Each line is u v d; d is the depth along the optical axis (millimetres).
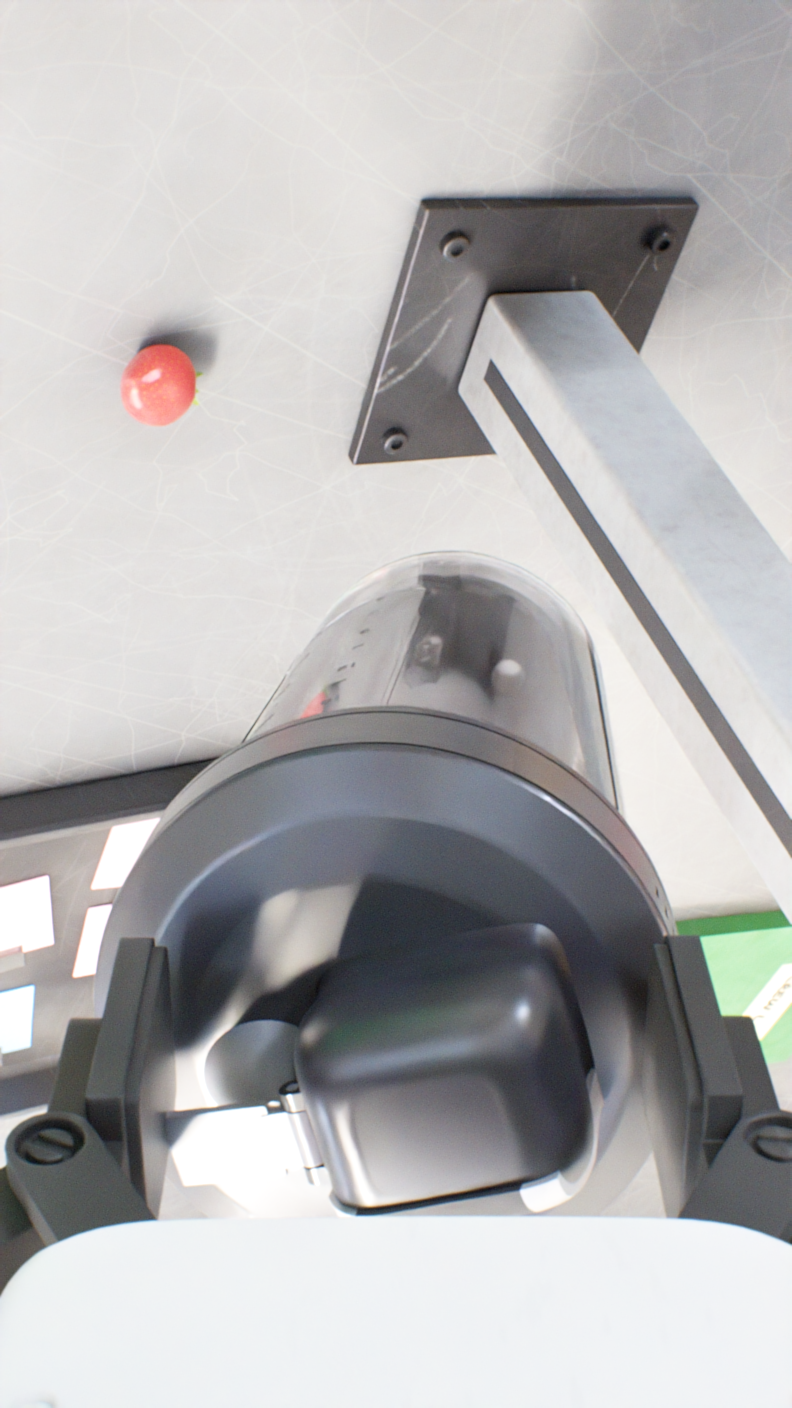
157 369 535
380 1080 260
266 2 481
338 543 651
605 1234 215
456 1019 260
